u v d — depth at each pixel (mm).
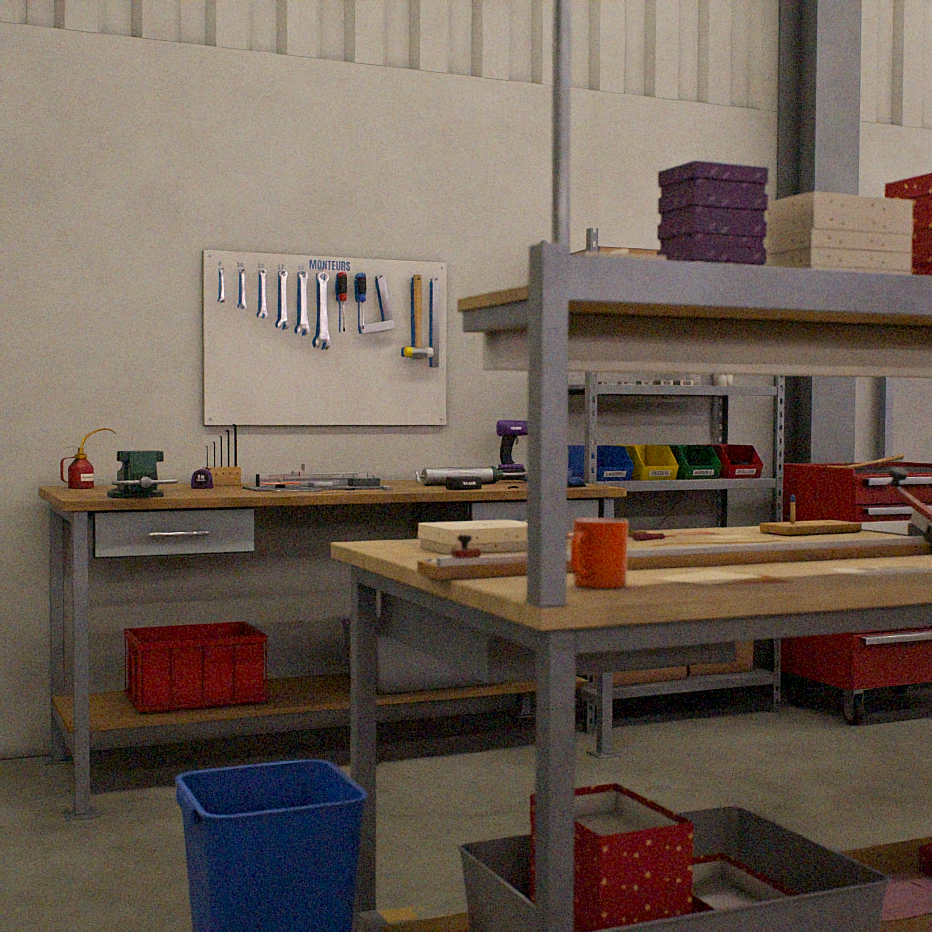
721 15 5274
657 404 5223
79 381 4330
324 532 4688
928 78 5757
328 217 4650
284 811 2130
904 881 2590
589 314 1942
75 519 3646
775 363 2078
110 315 4362
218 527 3808
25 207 4242
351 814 2186
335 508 4701
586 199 5060
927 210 2104
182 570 4490
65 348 4308
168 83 4409
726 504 5299
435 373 4815
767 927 2069
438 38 4791
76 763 3673
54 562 4224
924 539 2390
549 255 1666
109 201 4347
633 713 4974
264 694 4273
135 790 3943
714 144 5283
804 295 1861
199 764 4234
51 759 4265
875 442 5669
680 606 1764
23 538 4278
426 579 2043
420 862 3326
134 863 3310
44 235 4269
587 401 4626
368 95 4692
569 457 4884
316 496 3892
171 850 3408
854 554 2262
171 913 2983
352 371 4686
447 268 4839
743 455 5084
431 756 4344
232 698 4097
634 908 2078
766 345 2070
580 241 5057
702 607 1779
